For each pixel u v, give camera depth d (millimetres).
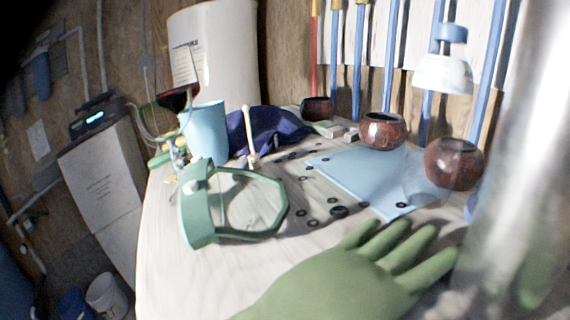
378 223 259
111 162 580
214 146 332
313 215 280
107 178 594
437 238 270
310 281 196
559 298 222
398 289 203
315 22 545
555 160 100
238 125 427
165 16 556
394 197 318
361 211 293
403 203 307
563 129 90
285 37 800
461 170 316
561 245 127
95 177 538
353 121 580
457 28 167
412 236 245
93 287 767
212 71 714
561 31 66
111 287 808
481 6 298
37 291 403
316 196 309
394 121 389
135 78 658
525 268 143
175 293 179
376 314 182
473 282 177
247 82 887
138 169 822
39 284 433
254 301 189
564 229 119
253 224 260
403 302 195
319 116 535
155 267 196
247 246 234
